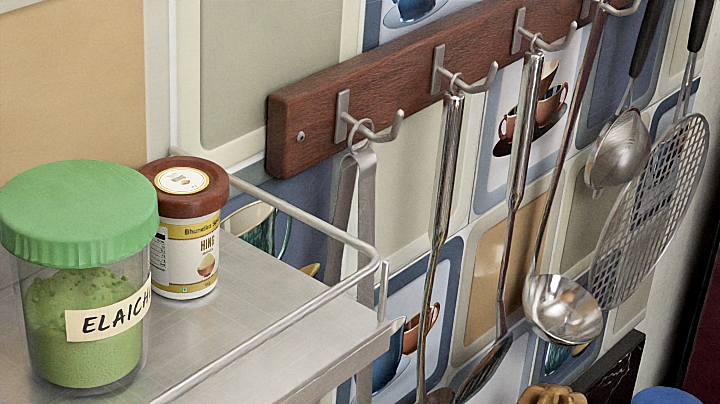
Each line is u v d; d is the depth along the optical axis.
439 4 0.798
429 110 0.839
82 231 0.477
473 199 0.940
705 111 1.298
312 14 0.698
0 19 0.529
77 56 0.571
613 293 1.208
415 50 0.763
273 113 0.691
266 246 0.750
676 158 1.265
